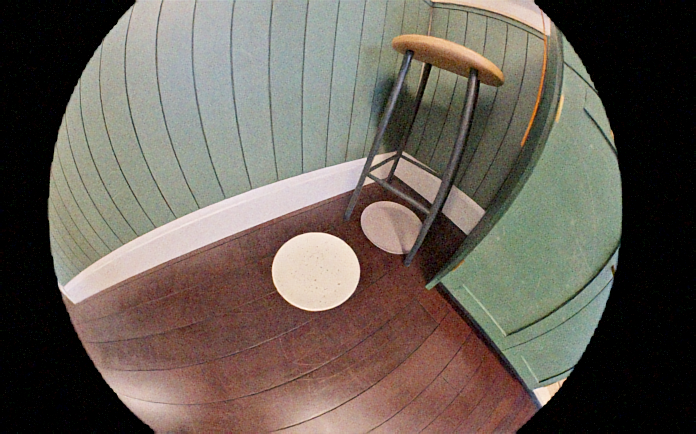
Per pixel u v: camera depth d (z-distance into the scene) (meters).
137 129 0.204
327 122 0.546
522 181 0.195
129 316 0.234
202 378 0.223
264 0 0.180
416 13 0.341
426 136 0.727
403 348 0.367
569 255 0.099
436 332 0.394
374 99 0.577
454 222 0.740
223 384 0.234
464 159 0.606
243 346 0.336
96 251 0.184
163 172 0.321
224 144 0.401
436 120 0.647
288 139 0.510
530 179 0.169
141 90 0.156
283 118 0.455
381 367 0.330
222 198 0.497
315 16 0.273
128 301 0.272
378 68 0.488
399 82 0.348
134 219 0.304
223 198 0.499
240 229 0.609
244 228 0.618
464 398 0.198
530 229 0.188
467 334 0.370
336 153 0.658
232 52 0.252
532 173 0.162
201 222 0.485
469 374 0.262
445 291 0.492
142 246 0.355
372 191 0.853
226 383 0.239
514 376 0.169
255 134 0.438
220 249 0.544
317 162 0.636
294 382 0.288
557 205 0.127
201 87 0.267
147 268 0.401
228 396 0.210
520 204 0.198
